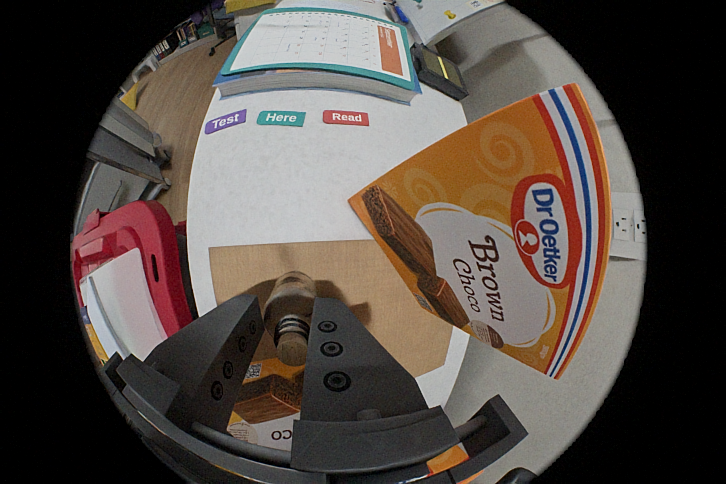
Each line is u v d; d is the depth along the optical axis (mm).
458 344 253
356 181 178
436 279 125
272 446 56
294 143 156
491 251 62
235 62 84
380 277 189
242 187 145
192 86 484
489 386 243
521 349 70
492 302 79
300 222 166
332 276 174
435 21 104
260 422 75
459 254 83
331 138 166
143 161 333
